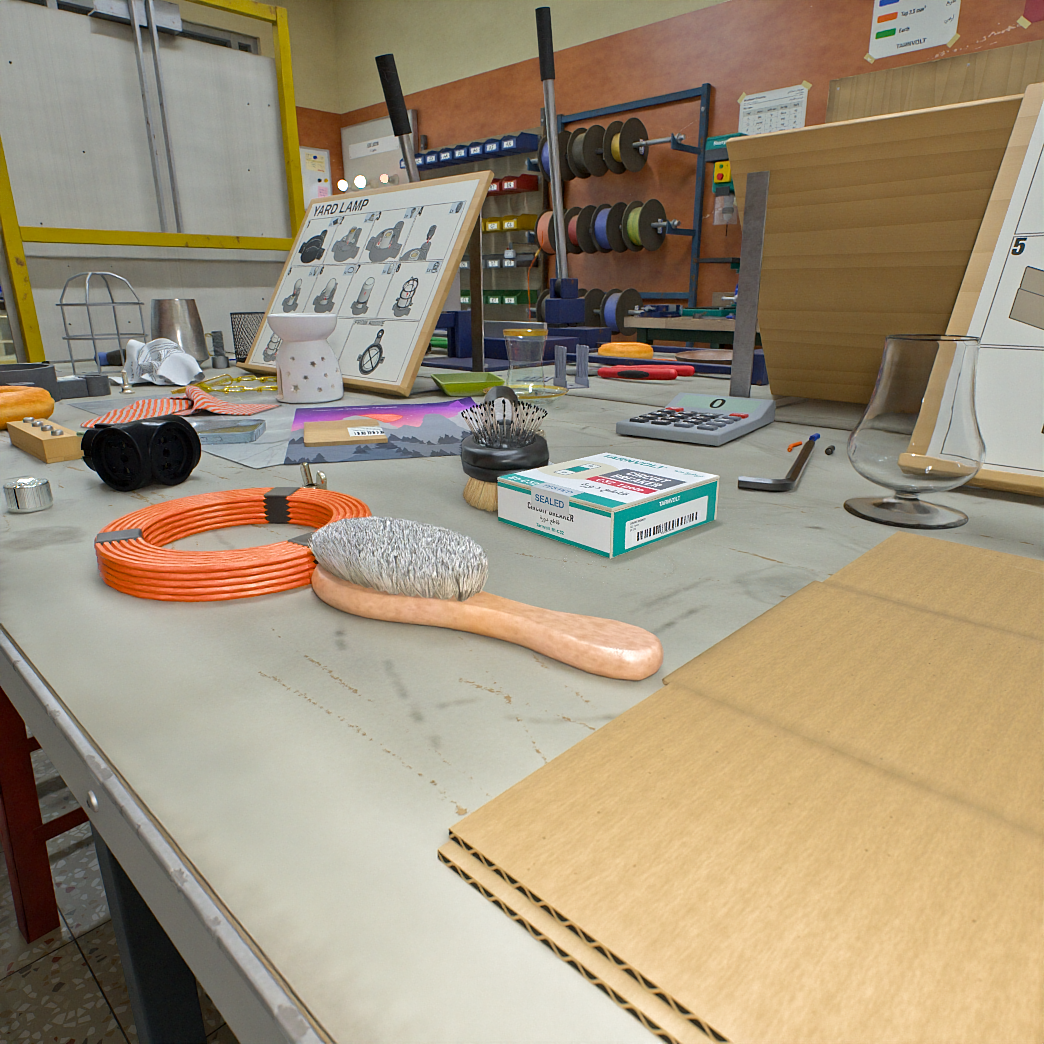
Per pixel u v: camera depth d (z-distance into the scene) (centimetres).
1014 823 18.6
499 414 56.3
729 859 17.4
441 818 19.8
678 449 64.5
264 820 19.8
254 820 19.8
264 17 173.9
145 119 162.4
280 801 20.5
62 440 60.8
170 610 32.7
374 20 461.2
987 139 61.7
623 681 26.7
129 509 47.7
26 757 108.6
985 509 46.9
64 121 155.0
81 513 46.9
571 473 44.9
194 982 57.7
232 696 25.8
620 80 351.4
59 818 113.1
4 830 108.9
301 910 16.9
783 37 296.4
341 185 494.2
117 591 34.8
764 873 17.0
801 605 31.2
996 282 53.4
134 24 156.0
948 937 15.3
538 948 15.9
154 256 172.9
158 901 19.7
